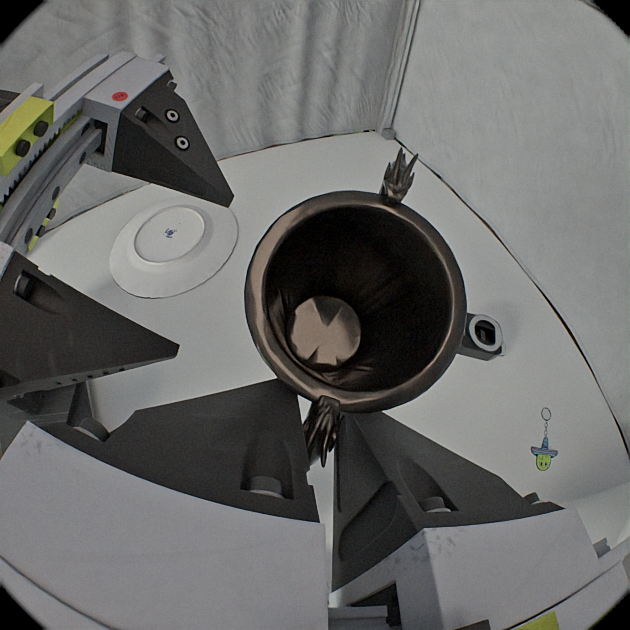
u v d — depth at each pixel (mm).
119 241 538
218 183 126
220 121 609
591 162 347
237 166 682
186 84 487
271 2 395
